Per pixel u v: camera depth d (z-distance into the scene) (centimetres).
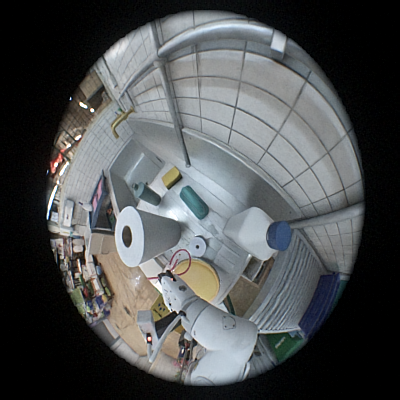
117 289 68.8
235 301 78.2
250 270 88.9
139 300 71.9
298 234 17.0
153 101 19.1
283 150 10.8
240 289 84.6
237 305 75.0
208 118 17.3
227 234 24.6
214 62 5.2
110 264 86.9
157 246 16.1
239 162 20.3
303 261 13.8
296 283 11.4
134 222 12.7
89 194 35.6
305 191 10.9
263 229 12.0
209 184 39.6
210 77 8.1
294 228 16.6
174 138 31.1
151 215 18.5
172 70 7.9
